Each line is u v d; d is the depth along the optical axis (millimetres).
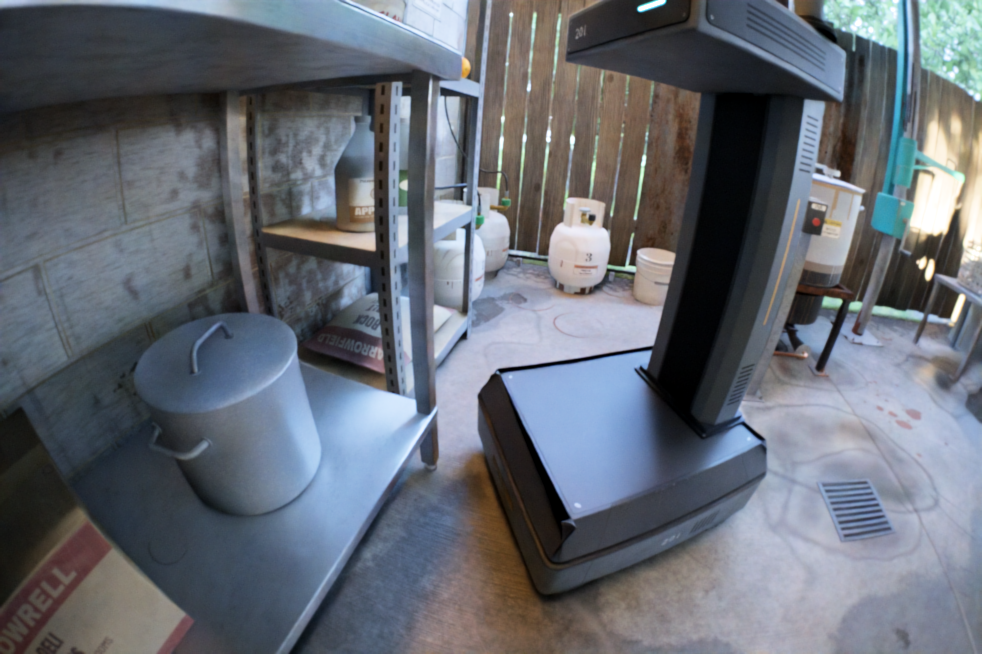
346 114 1161
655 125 1951
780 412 1068
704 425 661
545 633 468
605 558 503
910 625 259
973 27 2529
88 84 253
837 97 385
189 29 200
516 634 464
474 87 1084
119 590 143
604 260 1862
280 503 464
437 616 483
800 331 1650
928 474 654
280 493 462
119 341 484
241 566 345
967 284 1156
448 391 1126
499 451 699
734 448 619
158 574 262
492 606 517
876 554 485
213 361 447
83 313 399
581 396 771
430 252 650
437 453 820
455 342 1293
